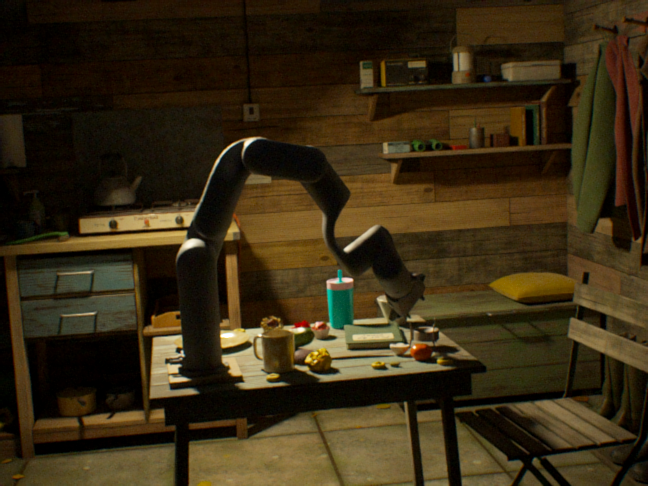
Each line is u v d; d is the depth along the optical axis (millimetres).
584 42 4097
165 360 2177
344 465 3409
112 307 3627
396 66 4076
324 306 4306
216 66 4117
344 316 2592
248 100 4152
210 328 2141
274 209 4223
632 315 2355
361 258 2151
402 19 4198
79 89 4053
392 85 4084
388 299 2245
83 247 3556
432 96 4258
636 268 3729
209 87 4124
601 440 2295
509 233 4381
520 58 4292
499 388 4008
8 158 3930
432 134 4278
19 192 4065
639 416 3485
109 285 3615
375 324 2554
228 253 3661
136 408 3850
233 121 4154
